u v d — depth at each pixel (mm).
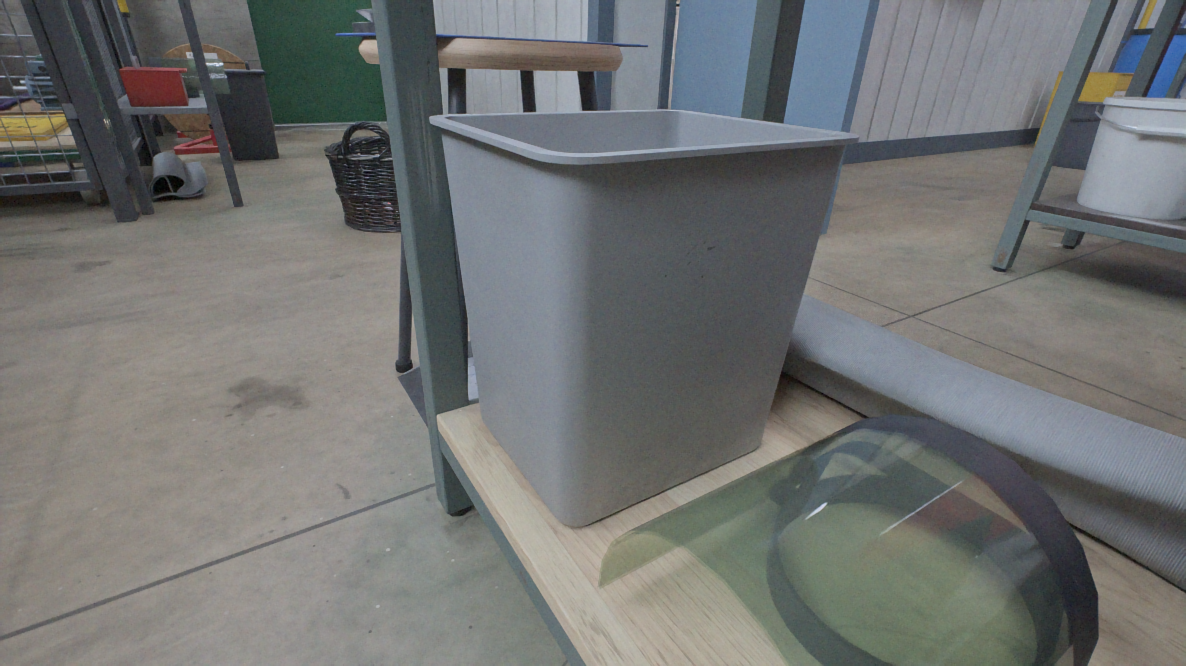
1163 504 381
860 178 2787
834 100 1658
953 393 484
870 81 3019
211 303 1220
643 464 463
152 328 1106
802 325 598
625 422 426
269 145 2746
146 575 596
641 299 377
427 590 588
